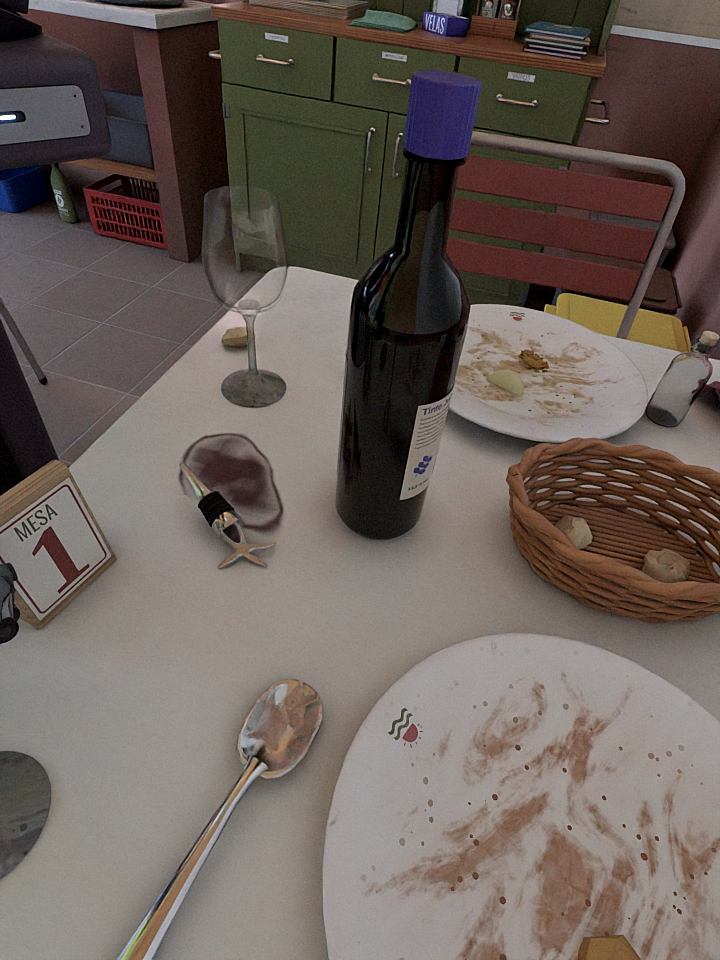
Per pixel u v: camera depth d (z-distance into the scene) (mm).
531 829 300
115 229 2487
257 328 659
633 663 359
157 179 2202
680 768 323
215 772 315
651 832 305
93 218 2480
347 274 2227
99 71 2443
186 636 372
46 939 258
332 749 329
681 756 327
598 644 396
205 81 2174
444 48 1649
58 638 363
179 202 2239
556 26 1684
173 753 320
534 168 1012
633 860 294
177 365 591
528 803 309
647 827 306
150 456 490
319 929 270
